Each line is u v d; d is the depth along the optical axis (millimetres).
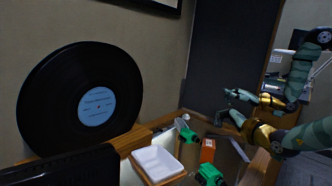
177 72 814
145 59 636
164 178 383
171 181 393
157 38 655
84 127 417
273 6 630
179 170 405
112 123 481
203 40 818
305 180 1903
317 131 286
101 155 217
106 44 396
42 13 370
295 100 550
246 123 413
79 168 202
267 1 639
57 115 360
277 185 1786
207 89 847
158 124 714
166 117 785
